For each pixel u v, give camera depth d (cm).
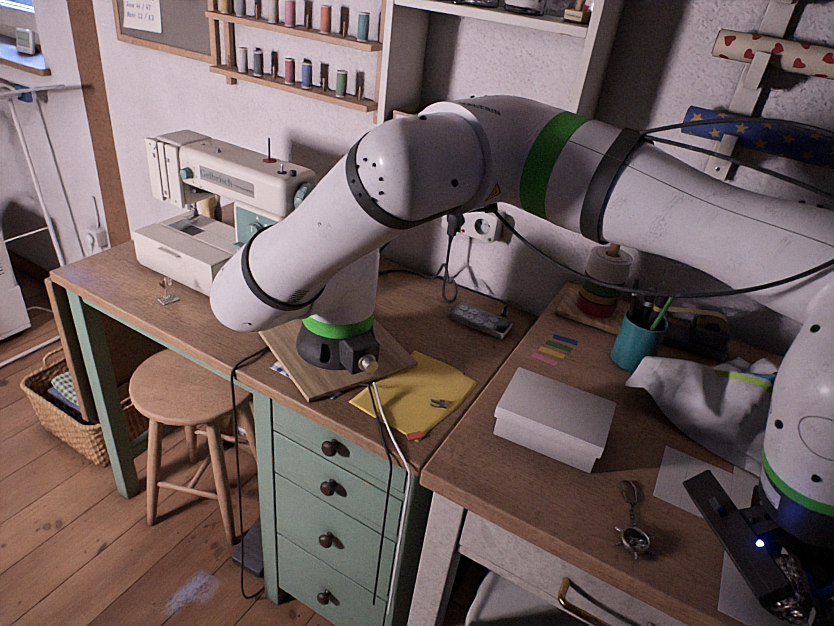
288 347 109.0
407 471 95.0
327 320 100.2
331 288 92.3
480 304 132.8
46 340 218.5
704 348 103.8
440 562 84.2
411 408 100.0
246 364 105.0
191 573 147.2
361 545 111.4
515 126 62.3
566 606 69.6
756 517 51.5
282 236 70.2
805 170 95.1
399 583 110.9
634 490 75.2
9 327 211.7
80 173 202.4
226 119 156.0
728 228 52.6
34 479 165.3
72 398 170.1
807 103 91.1
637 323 97.4
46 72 184.7
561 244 123.0
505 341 121.1
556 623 110.5
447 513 78.6
